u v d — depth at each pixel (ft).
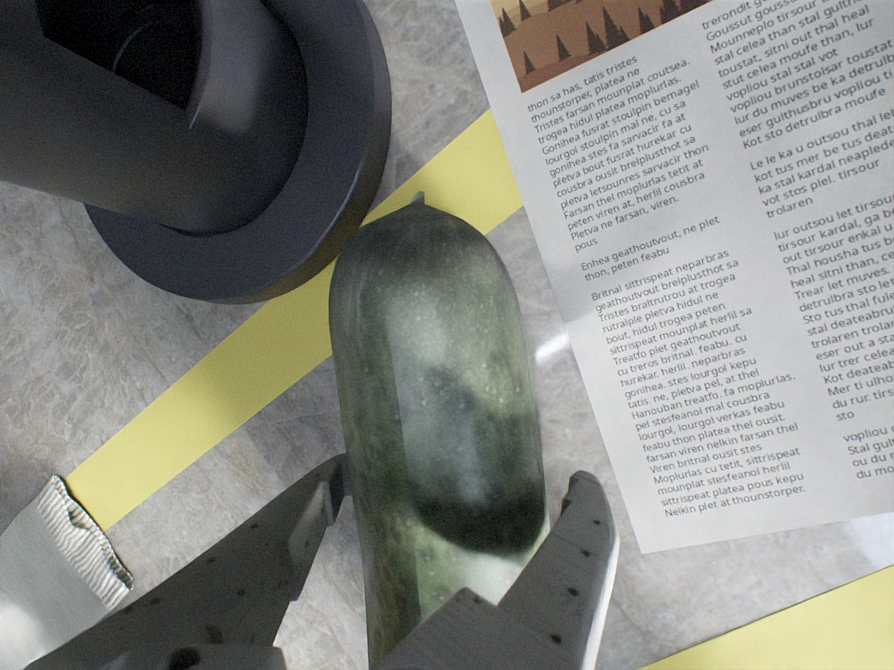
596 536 0.263
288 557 0.266
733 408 0.366
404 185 0.429
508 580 0.284
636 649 0.406
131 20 0.390
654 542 0.392
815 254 0.342
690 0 0.351
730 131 0.351
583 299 0.392
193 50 0.424
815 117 0.335
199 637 0.191
